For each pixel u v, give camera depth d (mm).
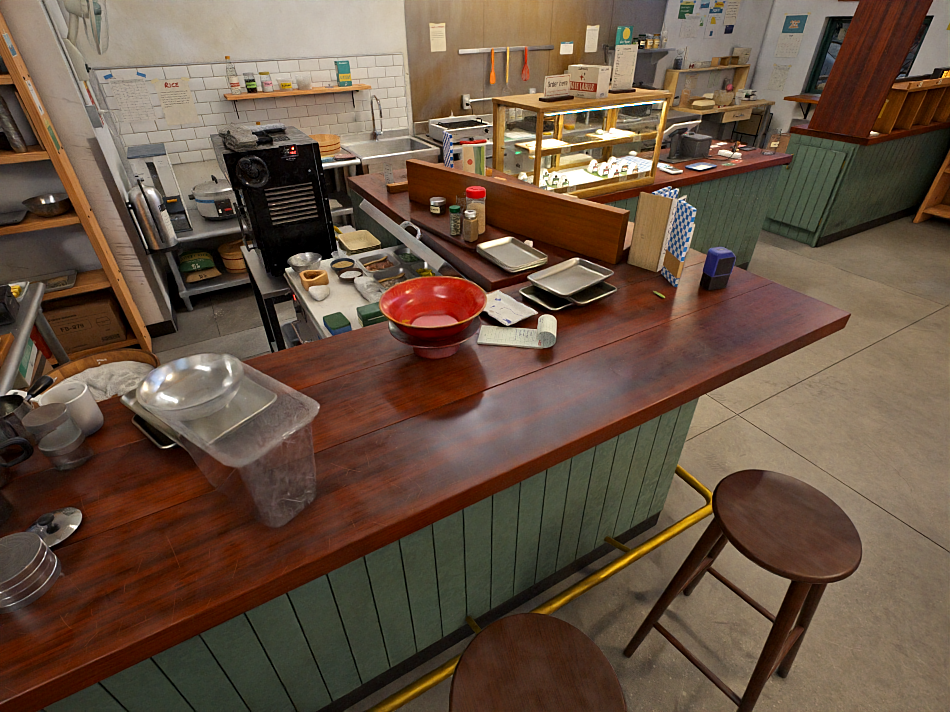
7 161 2378
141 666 999
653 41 4957
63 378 1484
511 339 1275
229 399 1001
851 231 4587
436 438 988
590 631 1698
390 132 4247
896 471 2262
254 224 2068
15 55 2280
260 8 3413
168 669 1041
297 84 3648
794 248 4401
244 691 1210
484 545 1433
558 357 1215
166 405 1006
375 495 873
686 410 1650
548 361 1202
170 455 962
